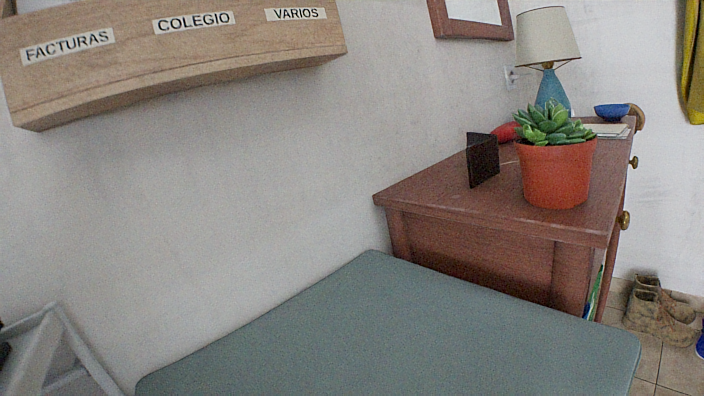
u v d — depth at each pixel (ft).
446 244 1.493
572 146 0.902
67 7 0.620
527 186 1.118
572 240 0.900
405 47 1.866
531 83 3.365
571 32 2.083
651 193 2.775
